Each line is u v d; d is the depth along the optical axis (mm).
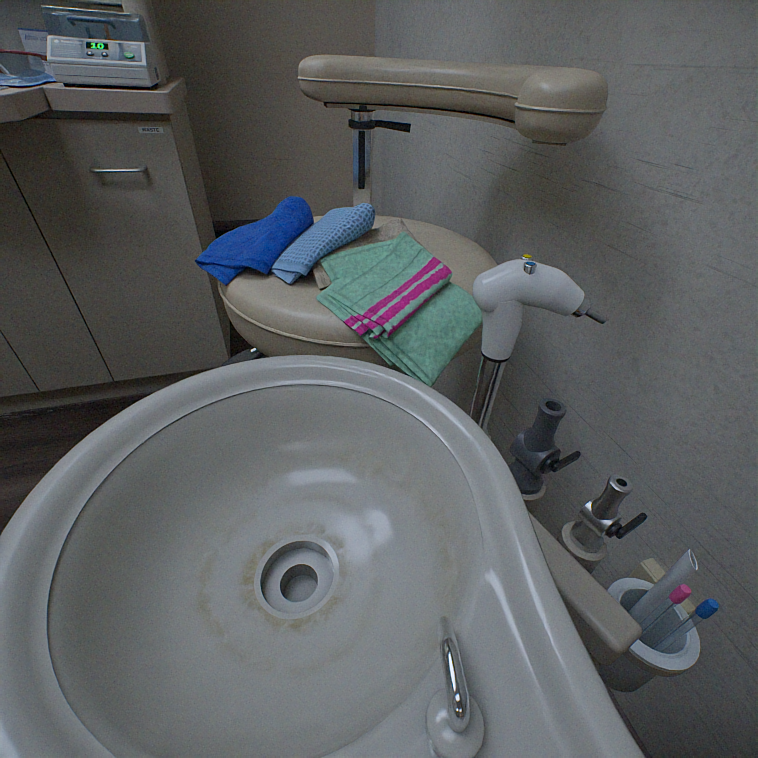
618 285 565
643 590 343
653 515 569
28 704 138
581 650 153
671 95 462
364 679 199
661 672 304
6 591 162
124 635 198
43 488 198
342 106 663
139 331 1196
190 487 266
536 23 639
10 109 703
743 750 504
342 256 508
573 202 620
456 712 132
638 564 609
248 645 219
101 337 1174
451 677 138
